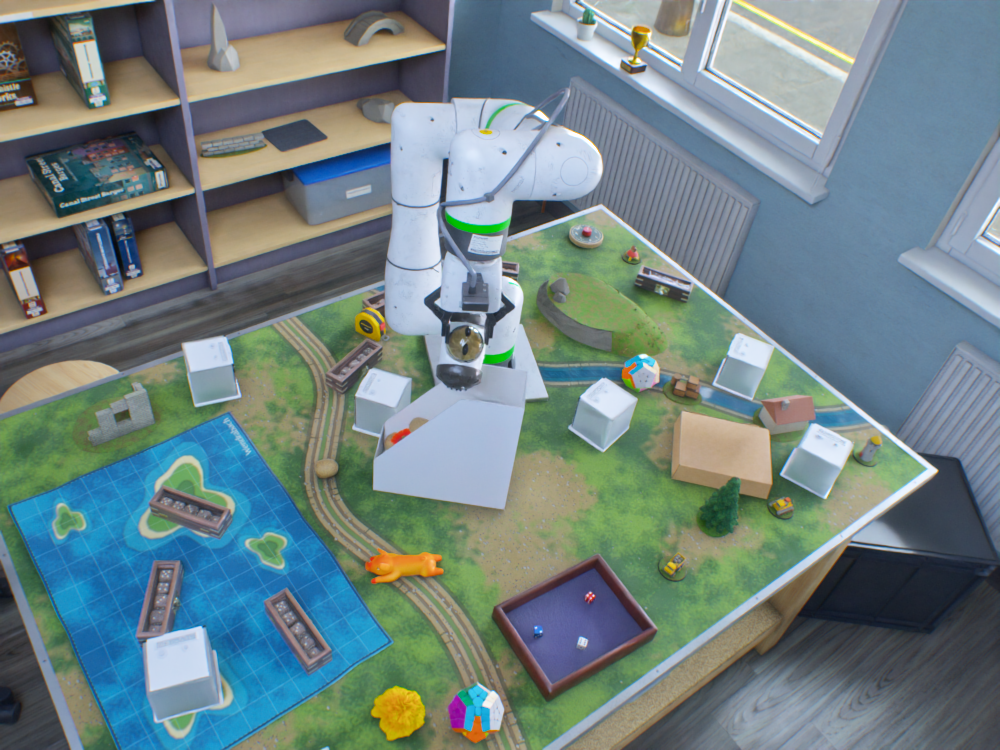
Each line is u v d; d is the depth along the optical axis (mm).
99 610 1526
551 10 3646
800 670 2577
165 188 3119
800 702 2504
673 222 3430
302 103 3599
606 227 2553
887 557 2453
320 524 1707
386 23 3352
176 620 1528
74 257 3360
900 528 2468
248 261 3552
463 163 1236
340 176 3545
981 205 2489
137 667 1460
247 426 1864
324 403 1936
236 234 3573
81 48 2645
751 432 1945
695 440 1909
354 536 1695
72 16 2593
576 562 1708
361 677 1493
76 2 2525
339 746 1406
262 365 1999
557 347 2153
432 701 1476
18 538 1612
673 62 3308
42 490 1693
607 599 1645
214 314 3403
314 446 1845
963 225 2554
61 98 2813
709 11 3024
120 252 3200
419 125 1611
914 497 2558
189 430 1834
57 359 3143
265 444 1835
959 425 2715
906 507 2527
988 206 2474
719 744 2389
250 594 1579
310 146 3434
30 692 2287
